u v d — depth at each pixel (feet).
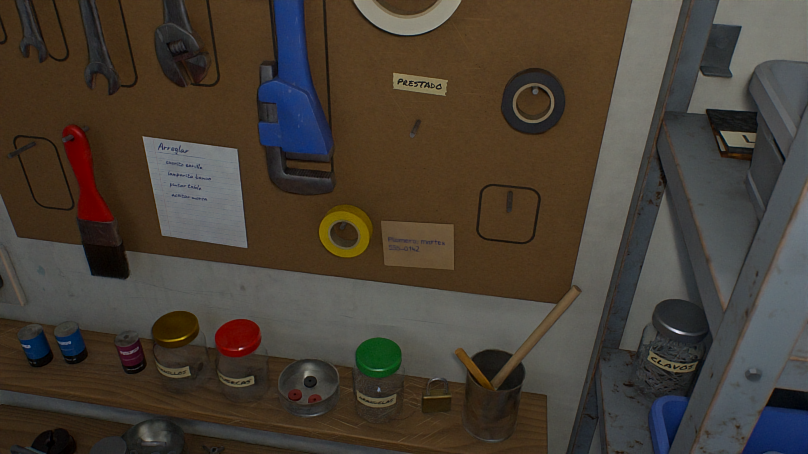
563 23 2.153
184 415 3.070
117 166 2.788
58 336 3.149
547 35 2.184
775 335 1.296
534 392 3.240
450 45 2.257
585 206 2.526
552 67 2.242
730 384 1.387
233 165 2.681
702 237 1.664
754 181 1.788
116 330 3.492
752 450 2.404
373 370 2.830
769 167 1.666
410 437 2.950
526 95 2.313
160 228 2.946
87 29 2.317
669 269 2.704
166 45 2.292
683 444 1.579
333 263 2.895
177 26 2.252
